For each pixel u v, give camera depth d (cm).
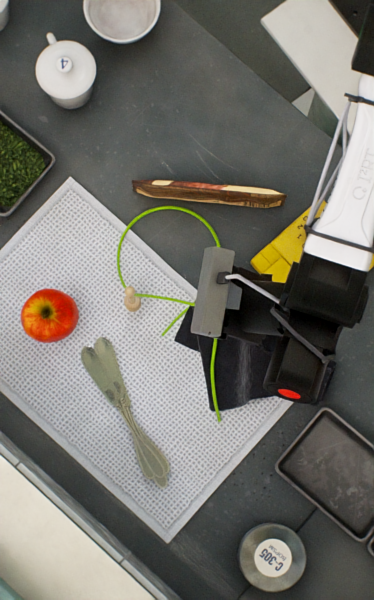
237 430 156.6
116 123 162.4
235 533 155.1
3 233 160.2
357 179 123.9
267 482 156.0
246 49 257.8
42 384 157.2
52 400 156.9
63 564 134.8
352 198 124.4
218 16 258.8
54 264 159.3
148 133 162.3
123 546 151.6
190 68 163.6
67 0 164.8
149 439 155.5
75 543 135.1
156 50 163.9
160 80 163.3
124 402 155.9
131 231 160.0
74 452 156.0
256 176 161.6
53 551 135.0
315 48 165.2
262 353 152.7
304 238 158.1
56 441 156.2
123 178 161.4
